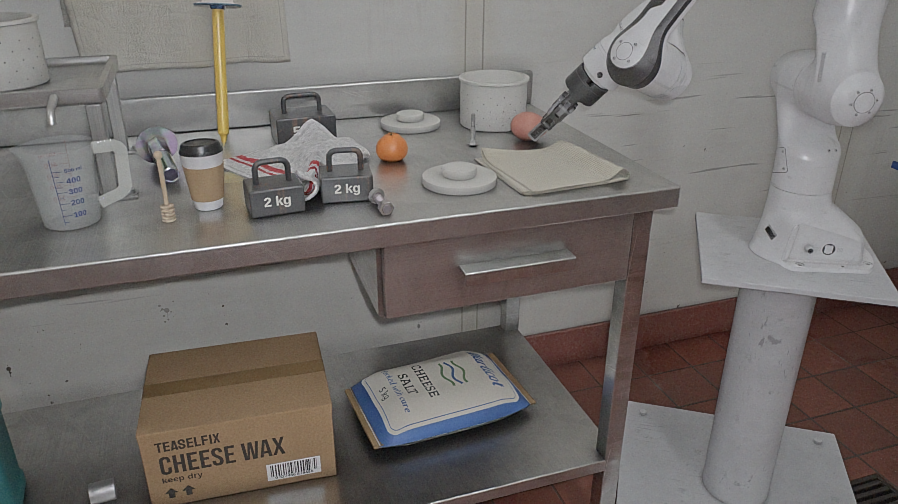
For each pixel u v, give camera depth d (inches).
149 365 59.98
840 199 91.04
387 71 65.87
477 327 80.83
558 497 66.83
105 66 49.39
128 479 57.86
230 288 69.46
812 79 49.57
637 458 70.89
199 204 44.73
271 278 70.41
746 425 61.55
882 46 83.27
